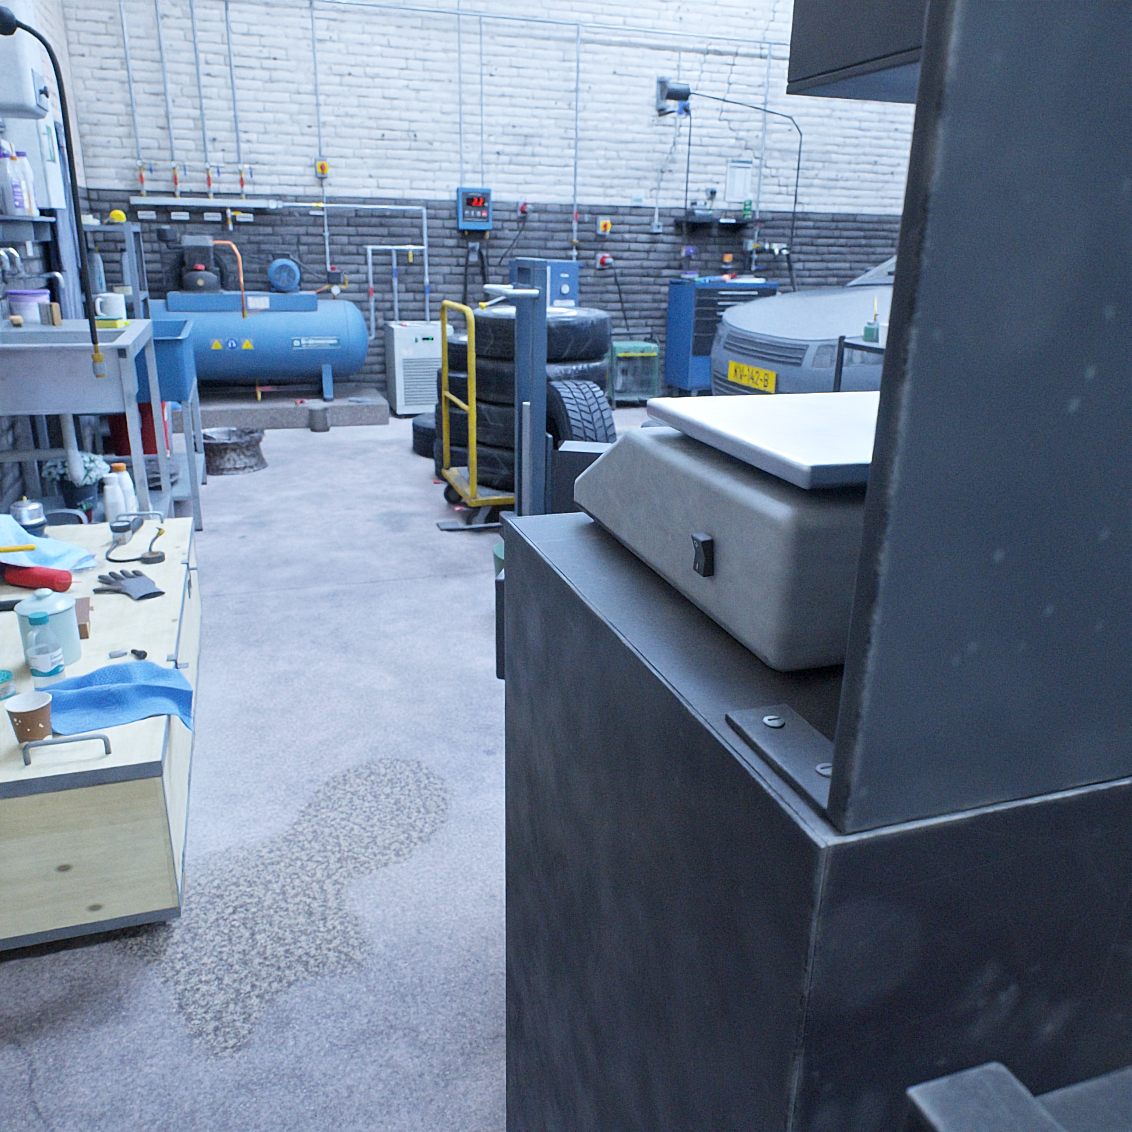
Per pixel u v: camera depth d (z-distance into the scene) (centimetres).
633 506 57.7
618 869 52.4
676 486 51.3
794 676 45.1
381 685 266.4
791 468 41.8
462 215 665.2
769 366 508.5
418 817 206.2
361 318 624.0
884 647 30.7
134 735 163.9
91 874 159.2
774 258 761.1
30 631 184.6
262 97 611.5
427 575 353.8
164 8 580.0
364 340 623.5
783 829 34.7
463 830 202.0
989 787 34.4
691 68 693.1
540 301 327.9
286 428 613.9
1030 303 28.3
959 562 30.6
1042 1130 22.1
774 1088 37.1
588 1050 61.0
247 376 613.3
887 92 36.4
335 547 383.4
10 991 156.9
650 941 48.6
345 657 283.6
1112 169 27.7
